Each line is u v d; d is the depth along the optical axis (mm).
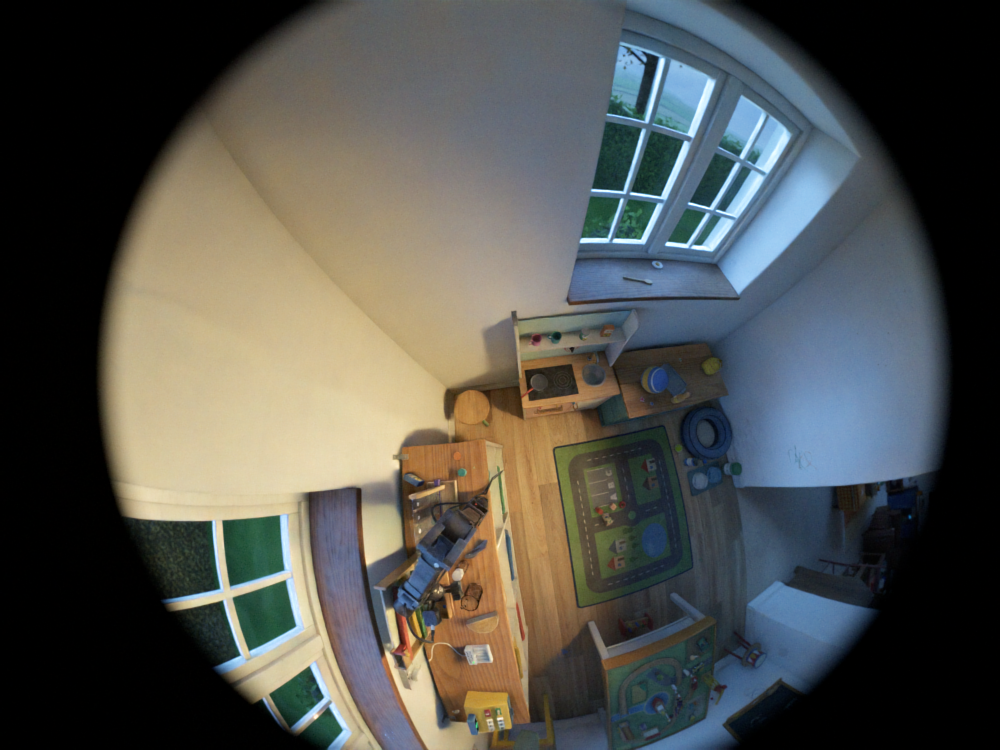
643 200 666
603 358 1256
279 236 307
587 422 1612
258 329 283
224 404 198
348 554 422
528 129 289
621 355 1290
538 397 1159
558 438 1566
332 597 353
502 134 294
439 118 244
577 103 242
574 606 1069
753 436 1194
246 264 234
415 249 512
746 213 636
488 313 838
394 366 886
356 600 363
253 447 246
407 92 184
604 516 1296
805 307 718
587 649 904
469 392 1425
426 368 1218
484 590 600
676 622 771
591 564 1193
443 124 256
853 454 423
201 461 131
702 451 1357
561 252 603
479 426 1606
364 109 185
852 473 406
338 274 509
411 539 670
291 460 334
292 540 369
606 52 145
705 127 355
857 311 395
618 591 1094
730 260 858
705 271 917
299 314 401
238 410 227
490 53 151
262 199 228
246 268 236
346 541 437
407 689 279
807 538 964
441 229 475
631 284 847
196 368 145
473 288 696
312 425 419
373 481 616
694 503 1320
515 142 312
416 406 1054
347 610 343
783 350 922
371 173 302
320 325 478
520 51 151
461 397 1411
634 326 906
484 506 679
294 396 375
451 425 1530
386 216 403
